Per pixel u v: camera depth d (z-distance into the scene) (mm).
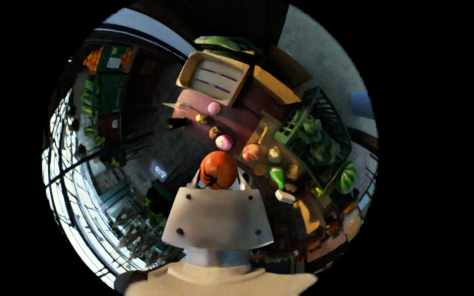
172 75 1301
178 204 96
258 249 850
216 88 432
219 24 185
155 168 2398
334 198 225
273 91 281
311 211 276
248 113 432
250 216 82
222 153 192
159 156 2131
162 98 1542
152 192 1046
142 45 353
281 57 164
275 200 1449
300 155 378
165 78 1363
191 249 53
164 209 991
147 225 4272
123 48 379
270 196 1461
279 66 224
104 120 772
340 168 161
